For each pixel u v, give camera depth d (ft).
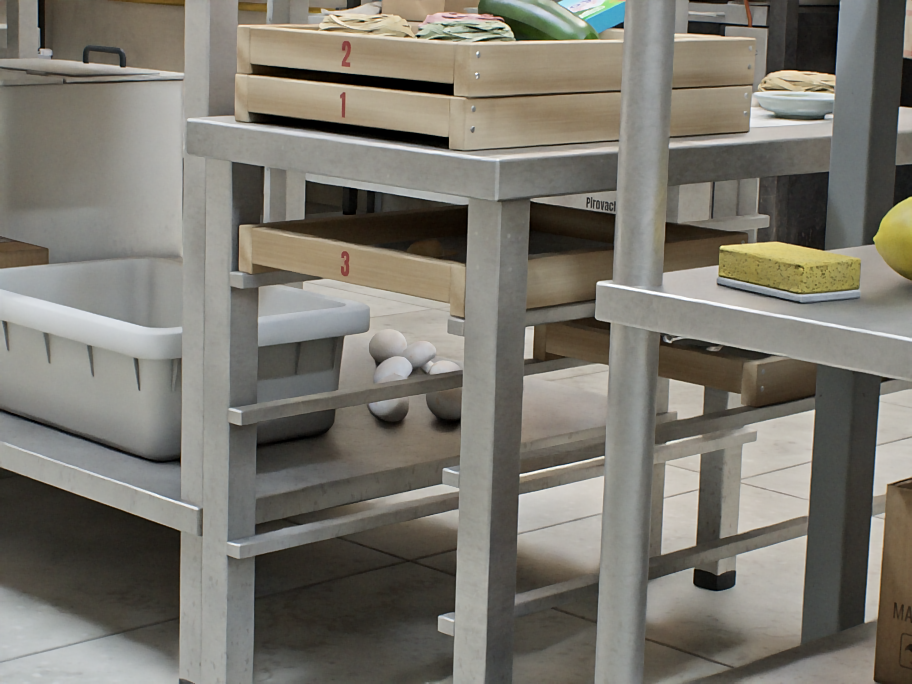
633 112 5.257
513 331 5.867
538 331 7.592
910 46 13.114
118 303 8.950
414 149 5.899
